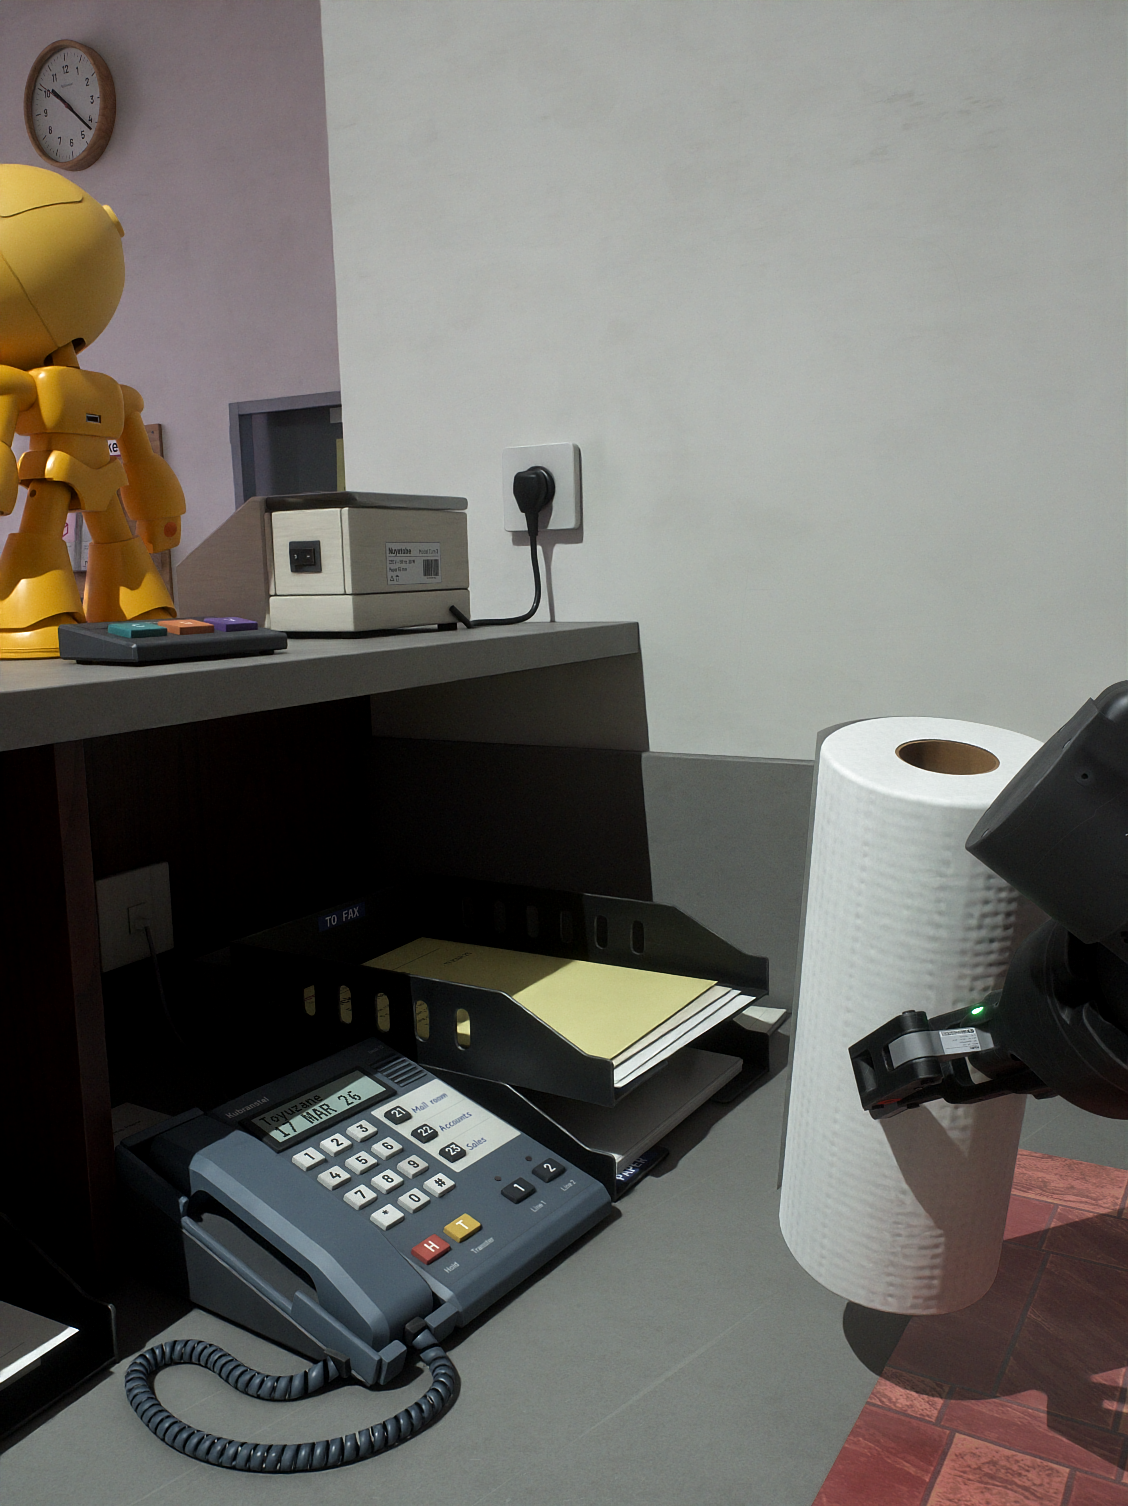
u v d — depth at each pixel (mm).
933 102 1047
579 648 1146
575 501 1245
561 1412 646
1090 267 1006
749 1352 690
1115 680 1037
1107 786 387
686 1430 630
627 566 1241
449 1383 656
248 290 2965
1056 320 1023
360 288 1354
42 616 891
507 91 1237
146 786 1156
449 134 1275
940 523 1089
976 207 1041
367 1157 797
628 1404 650
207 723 1215
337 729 1376
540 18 1210
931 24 1040
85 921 735
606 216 1203
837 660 1150
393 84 1299
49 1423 650
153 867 1155
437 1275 719
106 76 3067
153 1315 740
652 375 1201
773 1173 888
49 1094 754
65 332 914
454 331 1303
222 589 1112
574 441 1252
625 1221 829
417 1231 749
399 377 1344
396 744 1387
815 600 1152
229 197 2955
